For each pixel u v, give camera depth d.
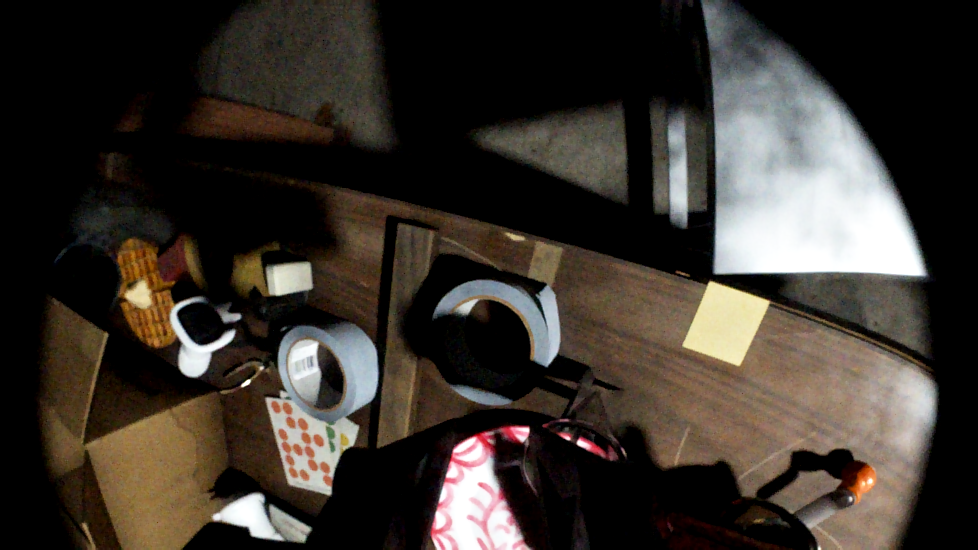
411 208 0.366
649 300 0.316
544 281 0.342
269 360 0.448
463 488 0.429
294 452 0.538
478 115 0.997
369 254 0.399
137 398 0.501
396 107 1.067
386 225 0.381
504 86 0.950
